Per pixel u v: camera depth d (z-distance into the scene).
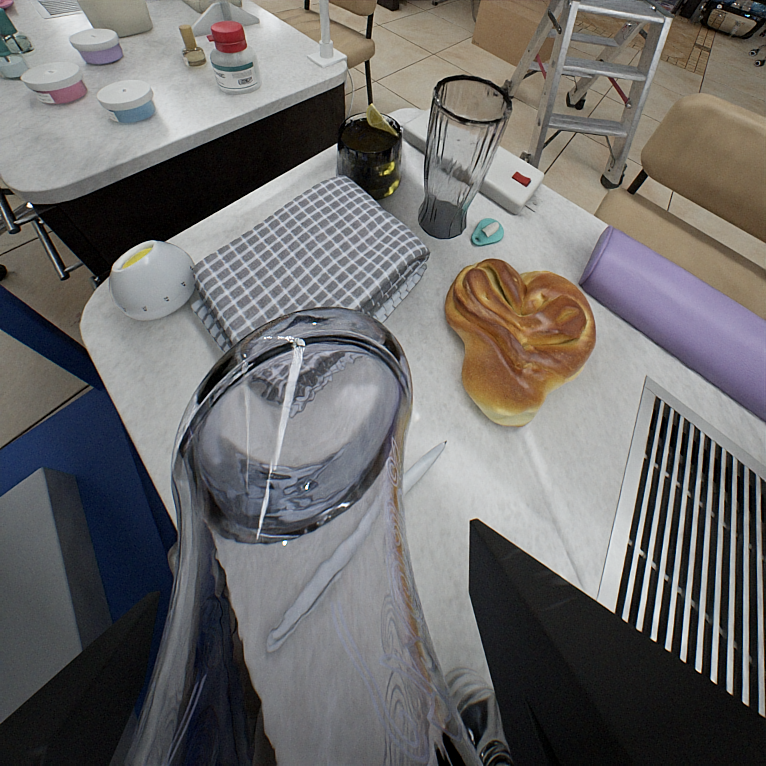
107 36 0.577
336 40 1.307
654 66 1.417
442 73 2.197
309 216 0.355
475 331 0.326
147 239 0.536
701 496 0.337
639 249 0.416
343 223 0.355
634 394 0.340
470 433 0.296
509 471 0.282
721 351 0.349
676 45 3.332
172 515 0.237
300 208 0.361
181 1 0.801
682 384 0.354
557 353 0.317
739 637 0.239
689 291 0.380
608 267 0.399
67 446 0.601
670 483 0.293
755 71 3.151
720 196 0.759
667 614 0.240
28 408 0.775
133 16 0.648
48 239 0.584
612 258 0.403
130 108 0.477
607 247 0.411
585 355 0.327
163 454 0.258
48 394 0.798
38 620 0.424
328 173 0.487
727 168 0.735
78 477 0.577
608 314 0.397
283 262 0.319
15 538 0.466
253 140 0.605
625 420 0.322
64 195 0.414
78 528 0.518
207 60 0.643
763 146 0.692
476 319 0.334
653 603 0.243
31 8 0.677
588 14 3.613
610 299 0.394
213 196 0.595
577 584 0.243
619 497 0.280
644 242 0.811
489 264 0.381
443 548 0.246
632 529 0.309
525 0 2.511
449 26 2.780
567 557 0.252
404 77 2.087
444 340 0.348
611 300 0.394
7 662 0.402
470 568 0.061
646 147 0.841
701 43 3.503
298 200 0.367
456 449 0.287
